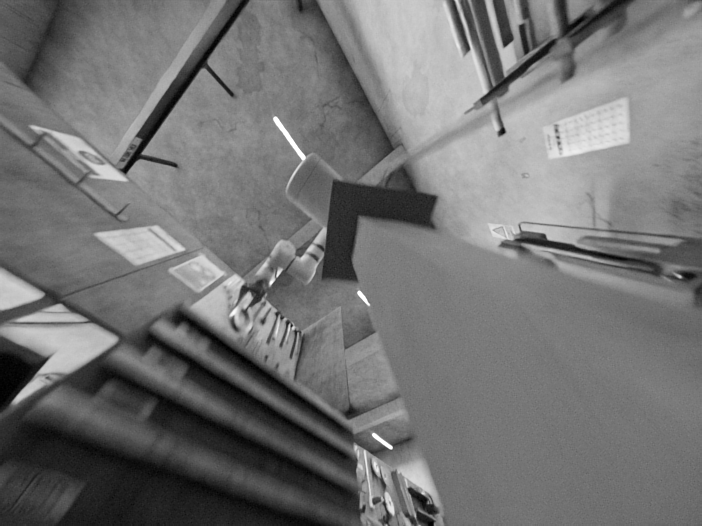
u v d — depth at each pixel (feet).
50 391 0.801
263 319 4.147
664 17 0.192
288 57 6.853
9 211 1.970
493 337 0.181
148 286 2.654
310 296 11.401
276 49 6.758
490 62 2.264
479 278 0.206
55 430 0.743
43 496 0.653
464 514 0.190
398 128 6.841
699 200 2.253
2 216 1.908
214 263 4.024
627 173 2.624
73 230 2.326
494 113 0.392
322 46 6.743
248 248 10.011
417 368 0.306
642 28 0.206
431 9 3.454
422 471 16.786
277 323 4.341
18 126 2.515
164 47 6.693
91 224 2.531
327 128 7.791
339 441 1.882
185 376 1.205
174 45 6.675
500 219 5.293
